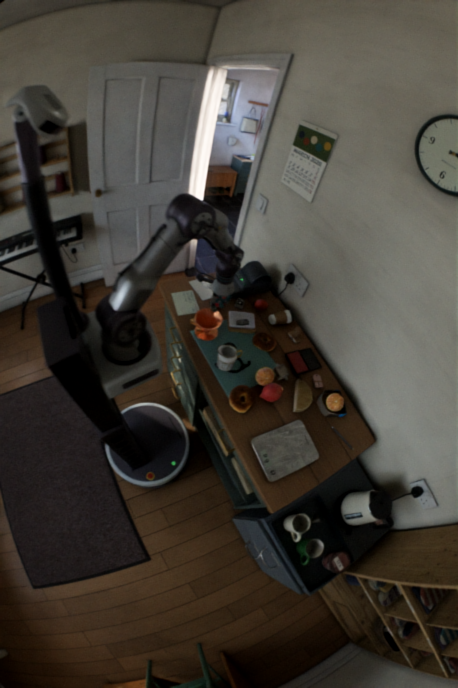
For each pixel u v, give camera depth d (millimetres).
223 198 3852
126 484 1458
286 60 625
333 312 1066
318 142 773
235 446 889
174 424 1523
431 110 375
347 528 945
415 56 273
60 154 1190
